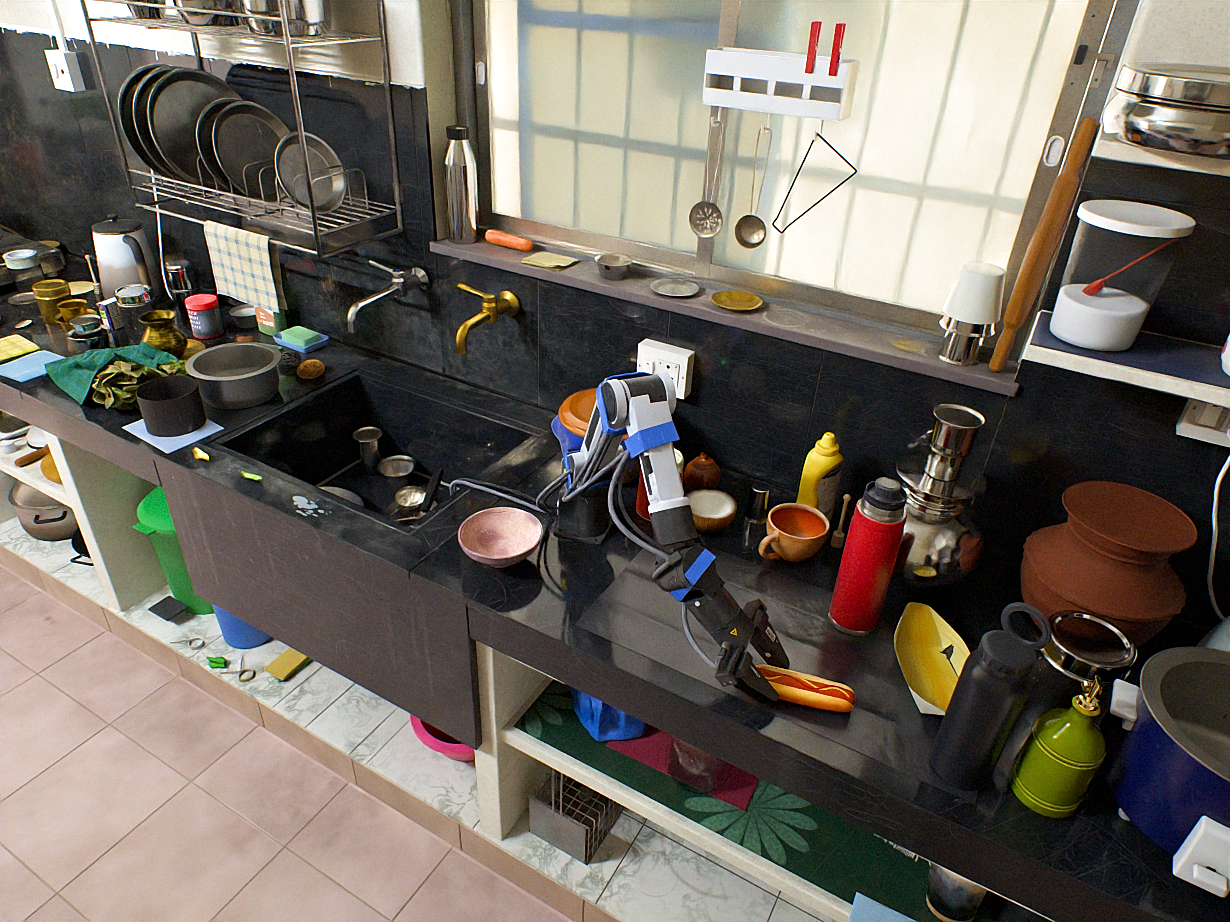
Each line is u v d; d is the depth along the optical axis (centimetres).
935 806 102.1
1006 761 108.3
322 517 147.4
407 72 163.8
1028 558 123.4
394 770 180.6
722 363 156.7
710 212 147.8
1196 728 105.3
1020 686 94.7
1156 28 103.3
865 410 146.1
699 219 149.5
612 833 169.9
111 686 211.1
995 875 100.8
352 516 148.0
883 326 147.2
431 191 174.2
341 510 149.5
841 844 134.0
